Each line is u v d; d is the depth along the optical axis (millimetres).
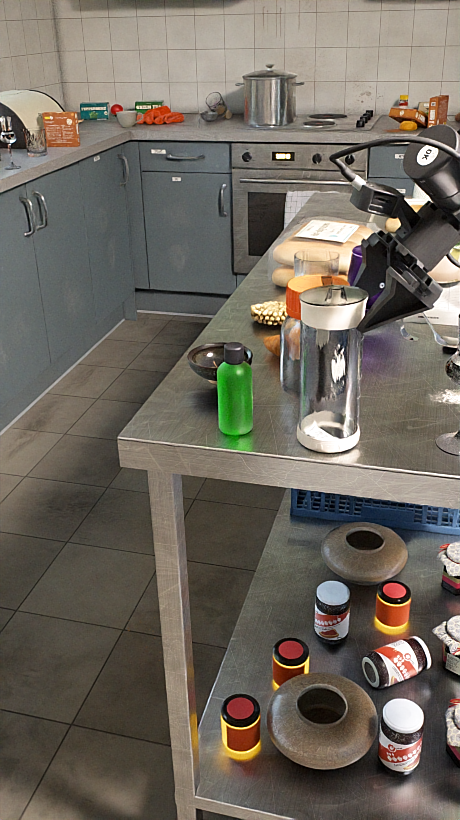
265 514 2377
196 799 1309
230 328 1317
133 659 1858
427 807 1281
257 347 1241
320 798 1300
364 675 1537
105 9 3855
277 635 1641
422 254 843
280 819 1275
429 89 3639
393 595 1626
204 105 3941
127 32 3877
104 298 3487
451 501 906
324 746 1311
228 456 959
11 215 2668
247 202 3484
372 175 3330
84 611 2011
